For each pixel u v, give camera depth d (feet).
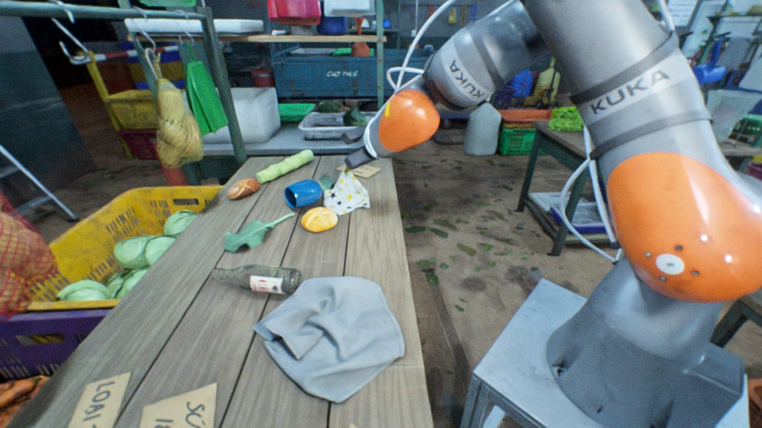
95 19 61.140
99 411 1.517
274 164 4.236
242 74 11.474
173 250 2.620
